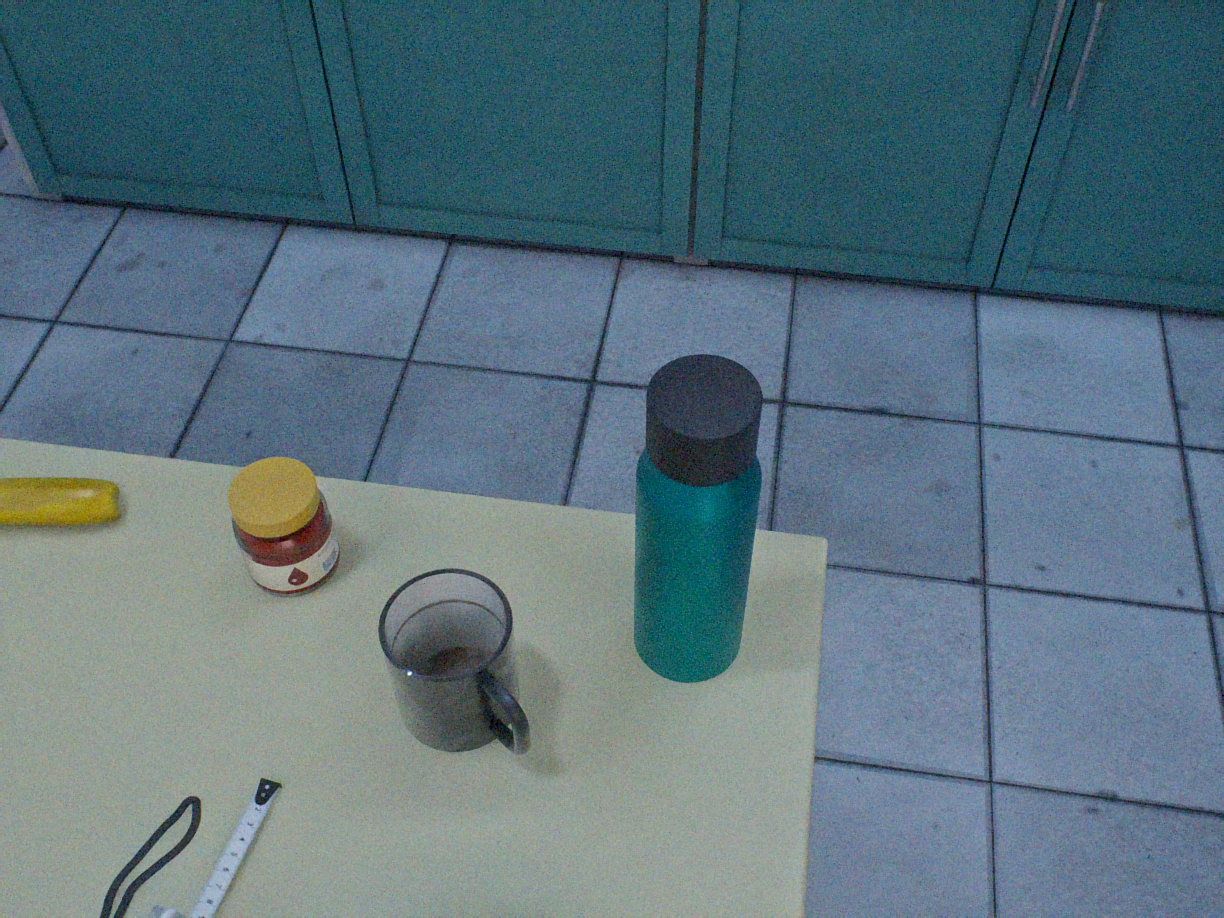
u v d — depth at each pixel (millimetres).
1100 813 1591
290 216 2275
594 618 889
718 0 1836
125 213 2335
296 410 2026
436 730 800
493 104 2039
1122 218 2018
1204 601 1789
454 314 2162
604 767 818
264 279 2220
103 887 770
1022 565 1829
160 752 826
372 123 2104
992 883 1536
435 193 2195
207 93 2110
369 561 920
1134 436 1982
